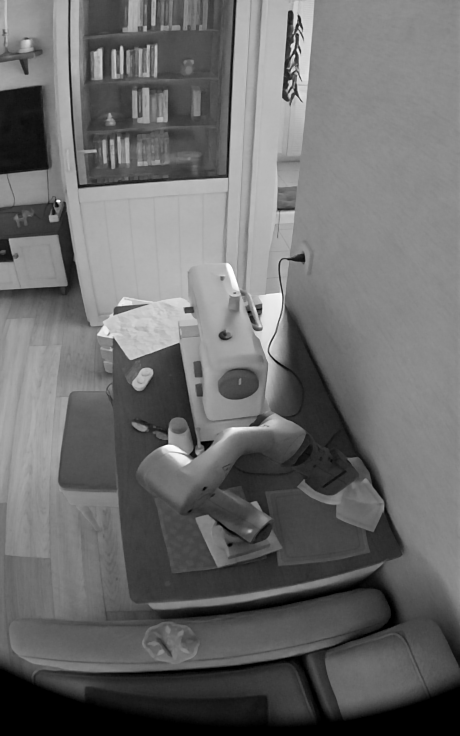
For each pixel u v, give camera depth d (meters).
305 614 0.707
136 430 1.014
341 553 0.741
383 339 0.883
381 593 0.759
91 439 1.281
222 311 0.993
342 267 1.068
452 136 0.611
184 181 2.104
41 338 2.316
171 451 0.473
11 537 1.267
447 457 0.650
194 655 0.599
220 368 0.864
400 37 0.696
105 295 2.358
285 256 3.218
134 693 0.534
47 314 2.502
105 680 0.586
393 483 0.830
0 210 2.595
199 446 0.951
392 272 0.835
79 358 2.214
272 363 1.252
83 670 0.566
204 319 0.973
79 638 0.594
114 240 2.196
